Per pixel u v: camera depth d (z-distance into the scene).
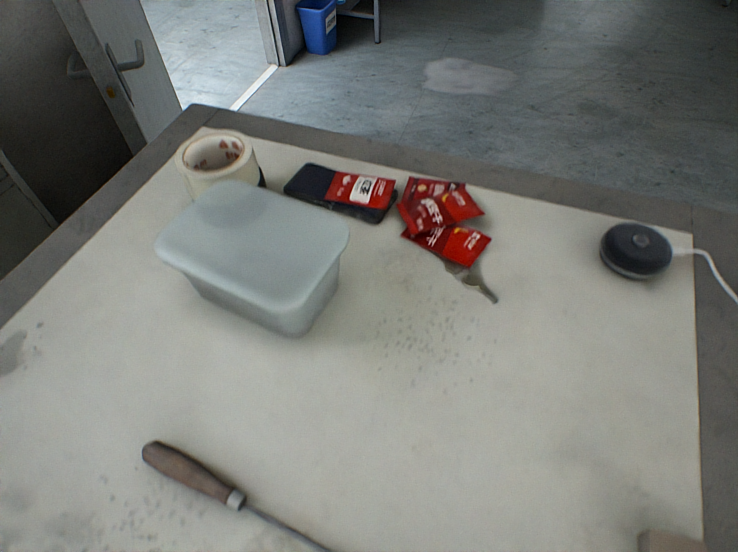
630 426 0.474
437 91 2.852
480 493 0.440
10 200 1.249
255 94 2.900
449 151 2.495
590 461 0.454
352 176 0.702
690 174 2.321
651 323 0.546
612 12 3.410
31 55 1.589
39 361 0.542
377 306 0.574
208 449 0.474
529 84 2.865
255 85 2.956
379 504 0.437
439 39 3.249
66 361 0.541
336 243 0.639
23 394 0.518
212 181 0.594
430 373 0.517
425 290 0.586
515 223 0.651
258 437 0.480
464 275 0.595
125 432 0.488
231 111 0.842
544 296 0.574
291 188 0.696
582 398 0.493
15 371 0.536
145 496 0.448
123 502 0.446
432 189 0.683
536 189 0.691
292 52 3.140
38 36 1.594
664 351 0.523
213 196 0.614
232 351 0.542
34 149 1.684
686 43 3.103
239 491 0.448
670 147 2.453
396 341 0.543
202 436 0.482
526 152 2.468
